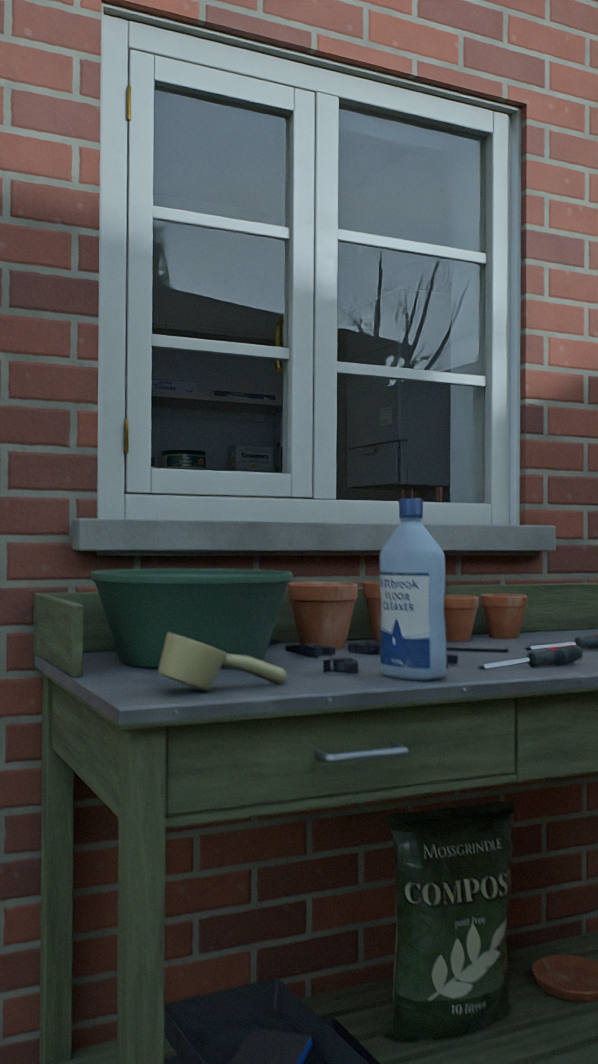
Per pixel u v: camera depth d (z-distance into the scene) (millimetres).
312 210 1847
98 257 1625
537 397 2035
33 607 1575
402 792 1252
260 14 1758
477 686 1270
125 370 1698
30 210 1576
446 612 1786
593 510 2101
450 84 1943
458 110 1998
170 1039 1484
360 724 1223
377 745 1233
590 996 1740
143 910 1086
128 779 1081
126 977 1079
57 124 1595
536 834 2028
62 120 1599
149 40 1707
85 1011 1609
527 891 2017
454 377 2012
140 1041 1084
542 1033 1635
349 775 1215
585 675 1352
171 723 1086
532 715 1346
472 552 1917
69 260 1603
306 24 1799
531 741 1345
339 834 1821
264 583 1382
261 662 1228
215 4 1720
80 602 1578
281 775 1174
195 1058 1379
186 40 1737
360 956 1840
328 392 1861
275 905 1762
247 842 1739
